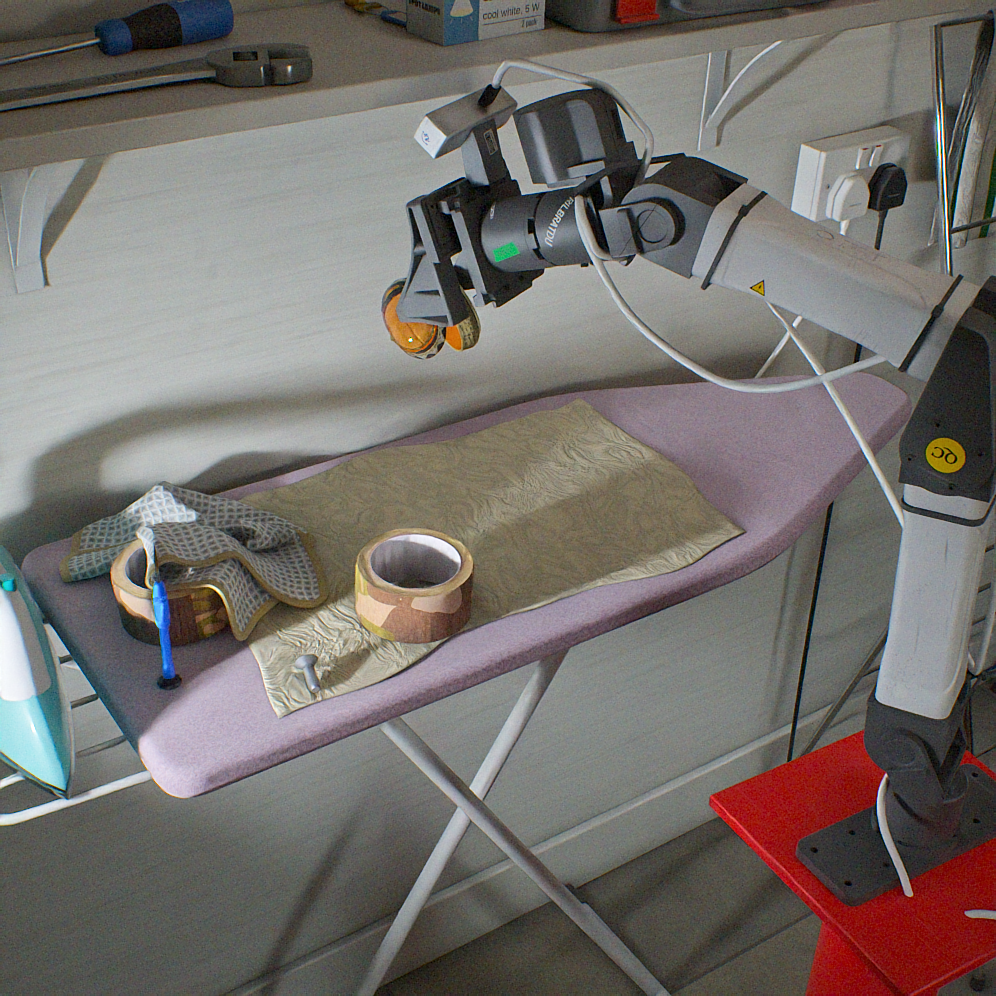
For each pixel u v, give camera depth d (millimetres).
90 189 1236
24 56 1081
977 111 1728
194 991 1812
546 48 1178
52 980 1662
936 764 1110
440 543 1281
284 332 1417
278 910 1829
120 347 1324
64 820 1557
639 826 2184
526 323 1590
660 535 1395
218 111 1028
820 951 1270
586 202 1042
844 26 1337
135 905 1680
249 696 1179
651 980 1965
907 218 1877
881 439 1583
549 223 1062
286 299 1400
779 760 2327
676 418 1590
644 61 1224
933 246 1936
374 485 1452
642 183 1006
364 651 1231
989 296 973
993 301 973
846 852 1164
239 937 1811
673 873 2202
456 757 1884
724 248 993
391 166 1395
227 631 1249
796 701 2166
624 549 1373
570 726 1992
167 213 1286
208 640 1237
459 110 1077
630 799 2165
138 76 1041
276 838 1762
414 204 1088
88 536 1351
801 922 2131
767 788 1237
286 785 1727
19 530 1356
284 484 1449
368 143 1368
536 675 1619
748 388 1067
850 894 1127
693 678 2105
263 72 1058
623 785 2136
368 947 1946
